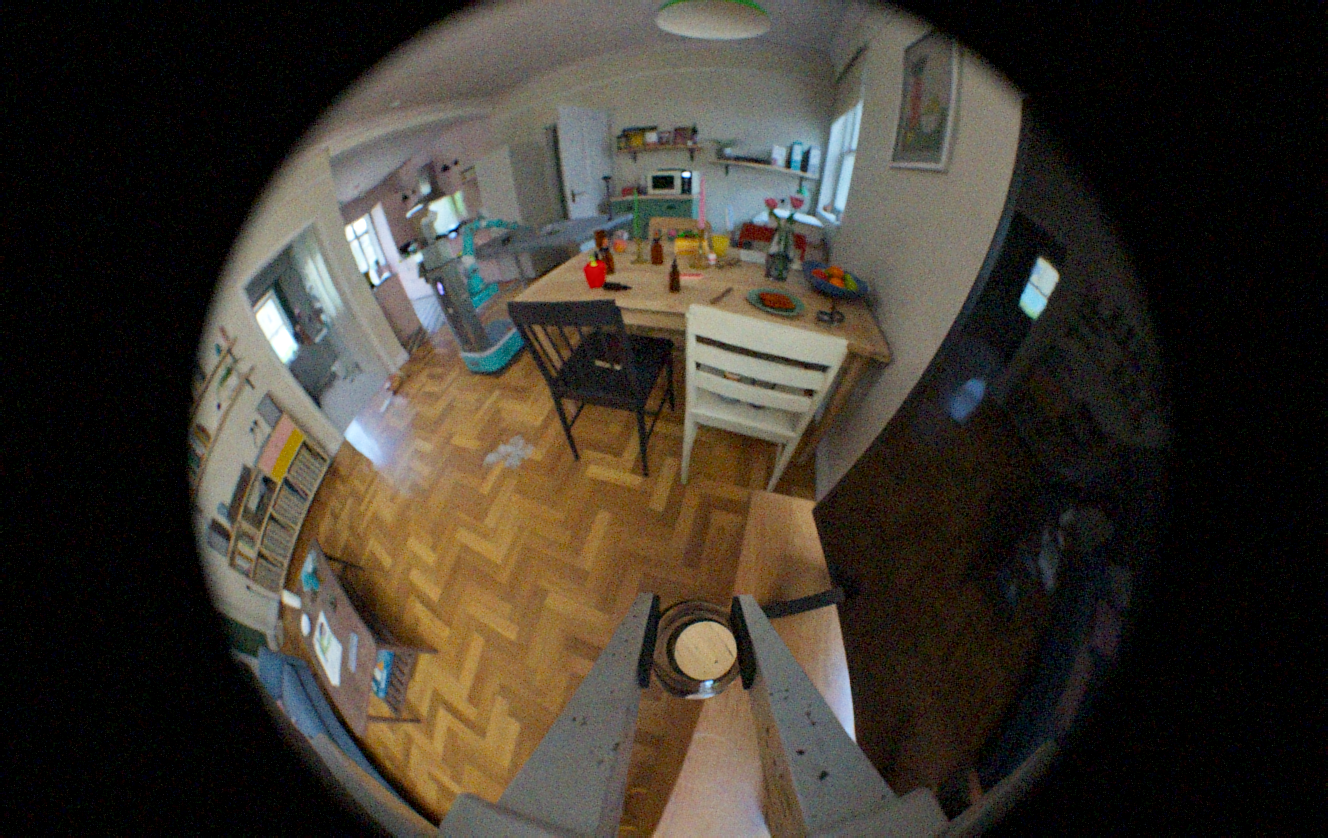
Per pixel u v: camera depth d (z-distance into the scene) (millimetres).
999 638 62
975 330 88
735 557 415
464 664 750
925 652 117
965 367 102
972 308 86
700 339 1958
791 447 936
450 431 1476
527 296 907
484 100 889
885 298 787
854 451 961
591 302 615
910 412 154
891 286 734
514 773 482
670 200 2052
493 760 498
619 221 1642
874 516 200
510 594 970
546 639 880
